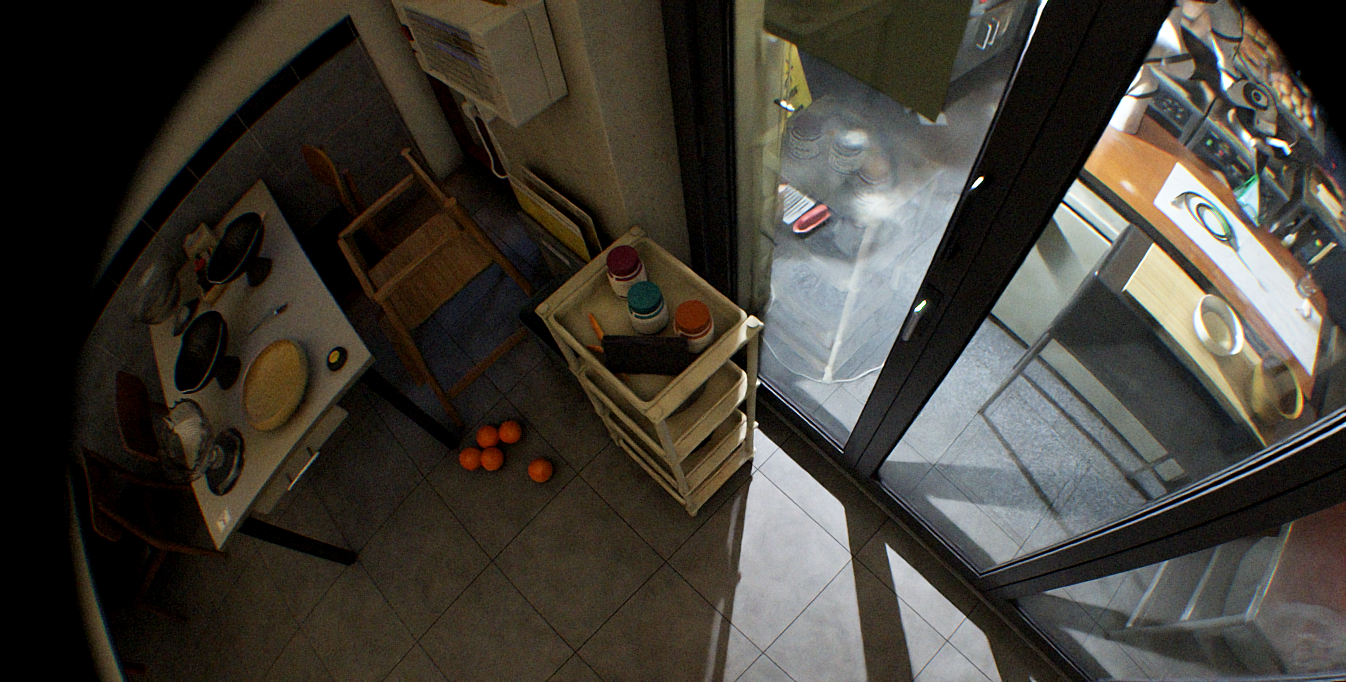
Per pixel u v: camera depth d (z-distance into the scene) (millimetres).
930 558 1915
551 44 780
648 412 1121
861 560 1914
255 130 1345
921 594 1885
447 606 1864
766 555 1918
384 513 1944
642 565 1909
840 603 1879
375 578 1882
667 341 1110
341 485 1970
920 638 1848
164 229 1242
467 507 1953
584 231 1338
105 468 1314
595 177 1133
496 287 2179
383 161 1991
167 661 1735
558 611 1867
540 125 1103
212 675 1741
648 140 1048
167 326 1357
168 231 1265
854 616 1868
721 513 1953
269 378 1270
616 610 1871
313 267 1383
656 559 1914
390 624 1841
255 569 1874
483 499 1961
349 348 1303
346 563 1846
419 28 786
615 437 1926
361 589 1870
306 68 1337
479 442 1940
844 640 1848
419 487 1970
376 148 1909
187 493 1953
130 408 1289
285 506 1946
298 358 1271
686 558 1915
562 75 855
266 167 1509
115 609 1774
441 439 1887
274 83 1267
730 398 1428
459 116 2098
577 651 1835
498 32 684
